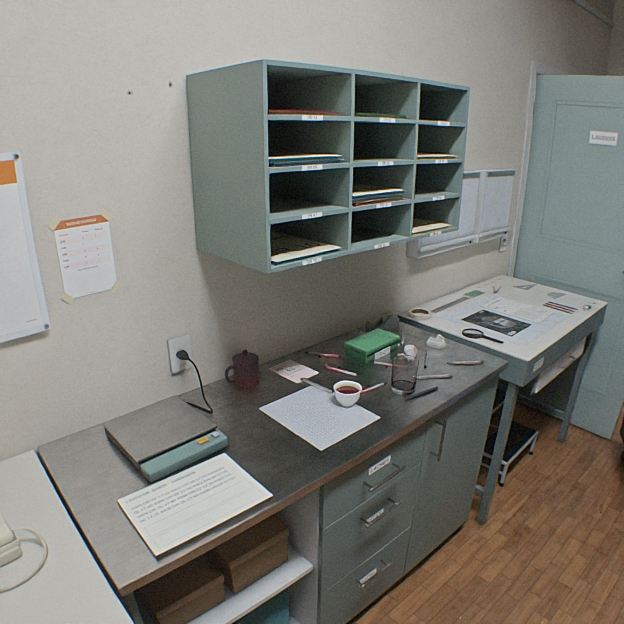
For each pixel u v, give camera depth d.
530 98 2.487
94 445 1.288
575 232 2.582
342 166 1.254
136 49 1.137
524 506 2.259
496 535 2.095
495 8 2.064
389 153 1.500
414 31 1.763
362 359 1.755
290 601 1.609
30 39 0.967
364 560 1.541
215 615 1.231
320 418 1.429
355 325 2.063
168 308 1.447
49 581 0.859
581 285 2.638
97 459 1.232
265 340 1.749
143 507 1.058
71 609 0.805
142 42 1.140
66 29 1.010
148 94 1.200
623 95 2.170
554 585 1.807
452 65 1.977
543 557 1.952
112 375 1.386
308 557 1.413
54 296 1.204
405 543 1.717
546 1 2.355
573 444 2.708
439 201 1.732
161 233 1.357
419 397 1.535
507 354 1.834
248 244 1.227
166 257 1.391
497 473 2.045
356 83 1.438
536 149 2.615
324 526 1.307
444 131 1.631
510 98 2.368
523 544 2.033
